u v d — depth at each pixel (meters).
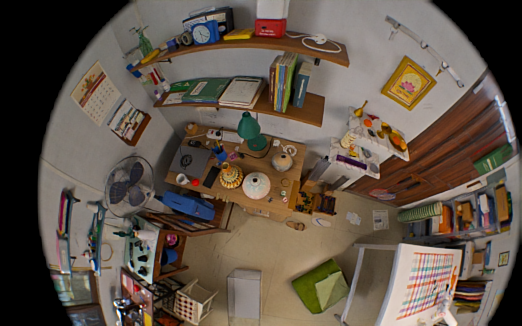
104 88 0.283
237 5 0.234
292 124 0.956
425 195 1.214
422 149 0.704
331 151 0.927
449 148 0.538
